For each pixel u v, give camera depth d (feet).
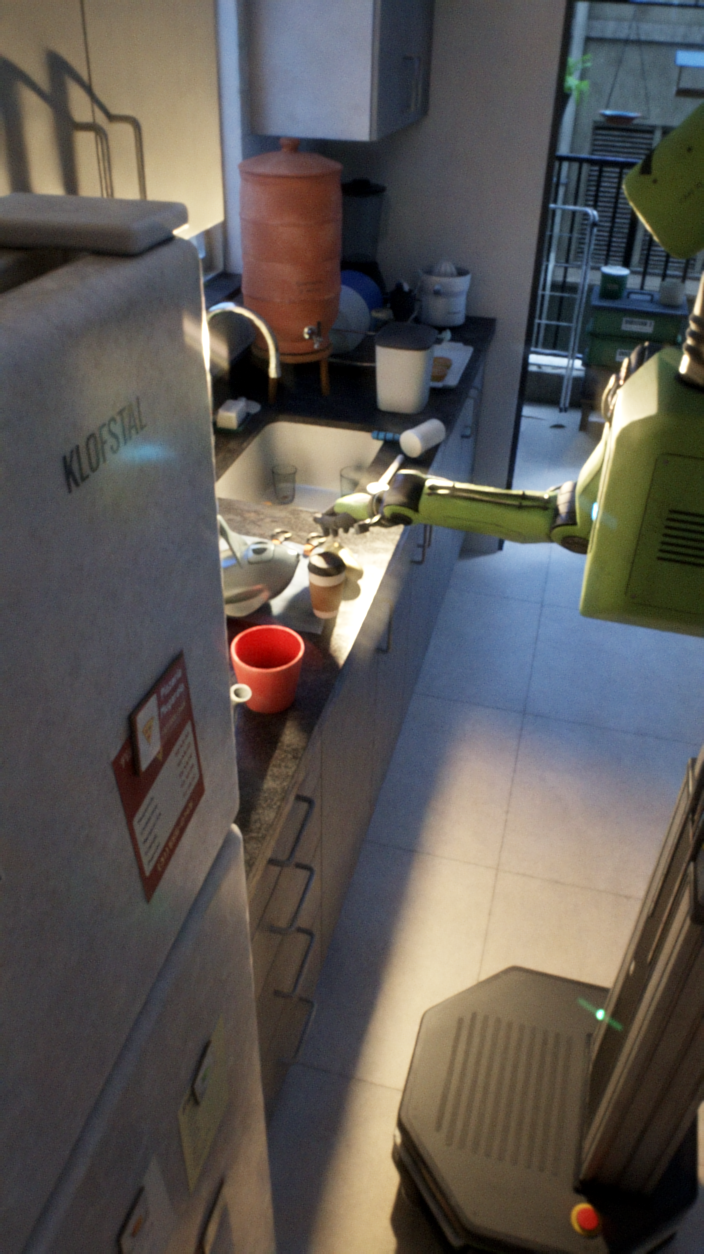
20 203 1.586
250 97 7.076
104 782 1.623
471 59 8.424
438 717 8.839
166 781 1.914
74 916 1.589
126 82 3.337
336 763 5.422
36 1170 1.590
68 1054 1.652
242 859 2.608
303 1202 5.228
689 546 2.586
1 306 1.242
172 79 3.678
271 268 6.848
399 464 6.611
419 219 9.389
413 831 7.640
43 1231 1.696
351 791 6.120
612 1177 4.461
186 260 1.598
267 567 4.914
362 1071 5.910
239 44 6.706
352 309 8.015
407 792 8.009
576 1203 4.509
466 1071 5.092
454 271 9.200
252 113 7.142
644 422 2.472
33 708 1.341
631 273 26.081
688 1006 3.537
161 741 1.817
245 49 6.829
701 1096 3.860
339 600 4.995
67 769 1.477
